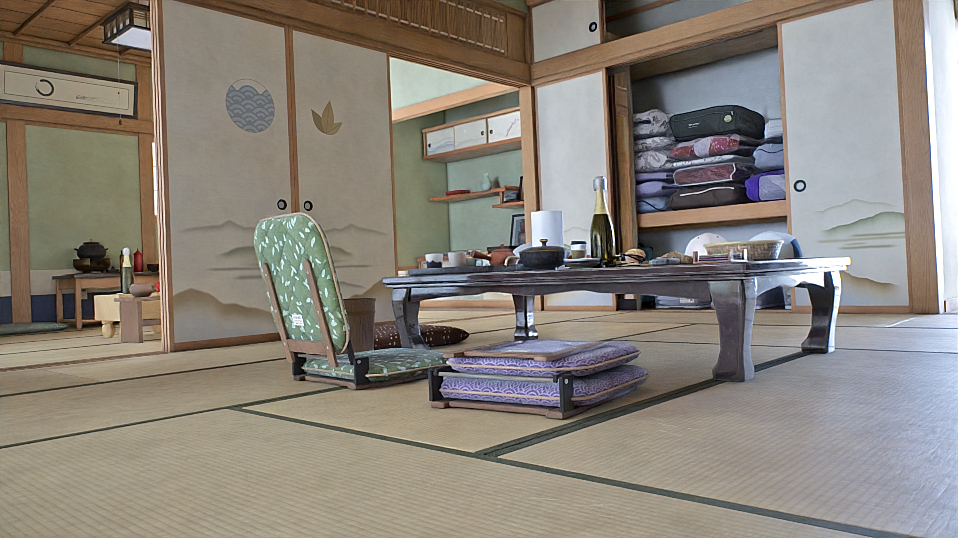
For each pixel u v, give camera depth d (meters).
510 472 1.241
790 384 1.991
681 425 1.544
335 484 1.214
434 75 6.865
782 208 4.803
